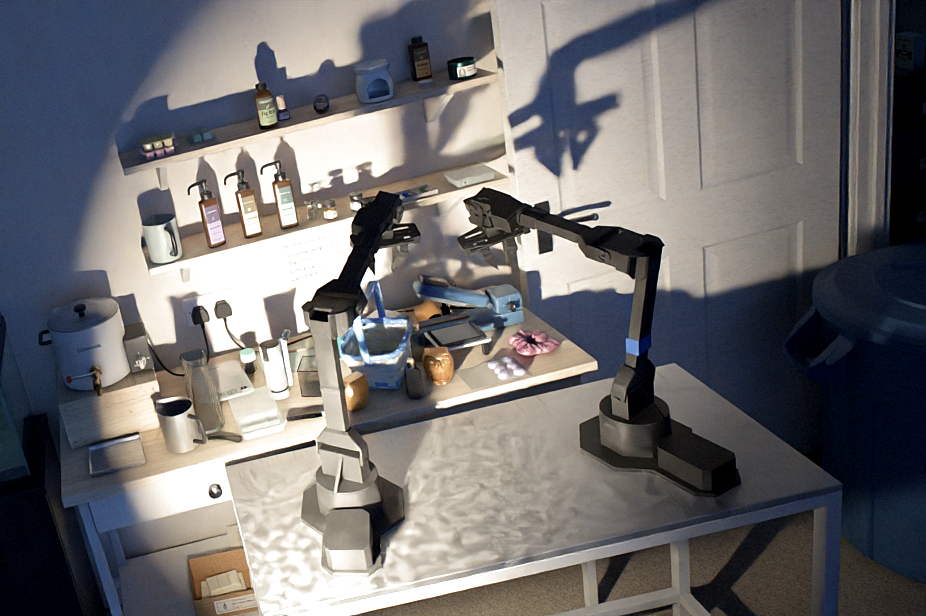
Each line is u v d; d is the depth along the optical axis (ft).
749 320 7.991
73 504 6.631
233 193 7.784
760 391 8.230
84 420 7.165
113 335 7.124
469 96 7.679
